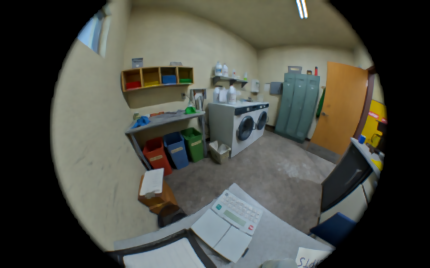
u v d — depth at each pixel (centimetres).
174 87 120.2
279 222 16.4
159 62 90.7
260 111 164.1
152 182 55.5
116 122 47.4
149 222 32.5
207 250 10.9
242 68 200.6
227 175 115.7
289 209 55.7
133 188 41.8
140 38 55.6
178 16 66.4
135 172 57.2
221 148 145.0
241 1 47.2
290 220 43.8
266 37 137.5
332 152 89.4
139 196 40.4
